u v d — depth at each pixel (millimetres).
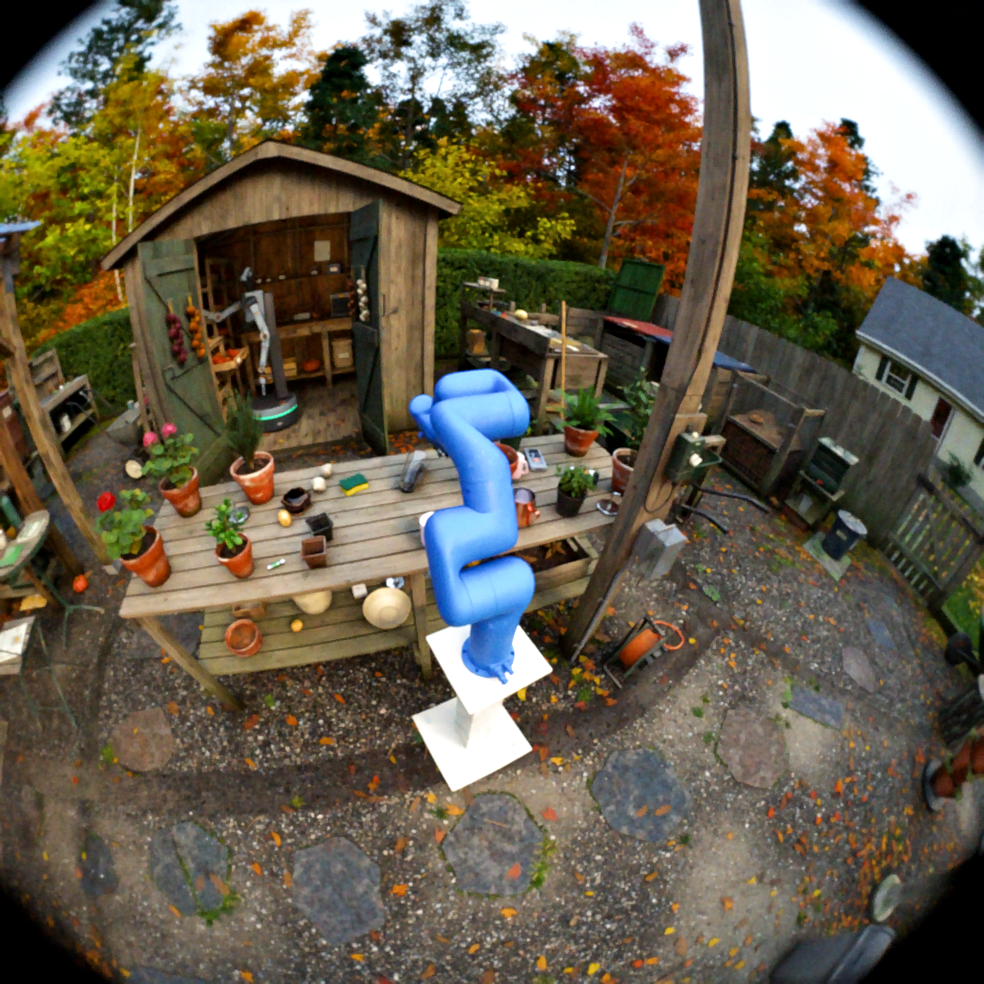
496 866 793
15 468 864
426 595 1461
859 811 530
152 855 463
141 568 674
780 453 2480
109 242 4745
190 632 1402
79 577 1359
